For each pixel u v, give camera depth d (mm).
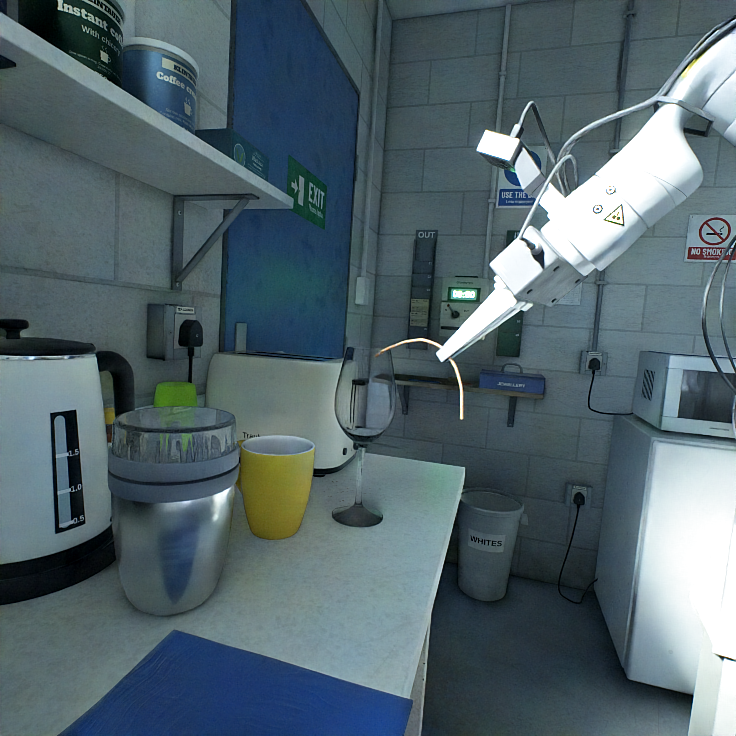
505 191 2069
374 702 308
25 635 355
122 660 336
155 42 613
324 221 1590
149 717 287
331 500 665
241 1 1026
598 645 1728
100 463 461
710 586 1415
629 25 1868
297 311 1450
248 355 800
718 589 1409
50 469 412
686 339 1910
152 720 285
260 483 513
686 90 359
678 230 1890
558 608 1948
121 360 547
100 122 548
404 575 477
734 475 1375
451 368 2200
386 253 2250
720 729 604
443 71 2111
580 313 2020
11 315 605
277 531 529
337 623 394
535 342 2082
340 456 775
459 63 2089
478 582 1955
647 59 1877
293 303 1418
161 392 752
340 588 446
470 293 2009
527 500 2143
